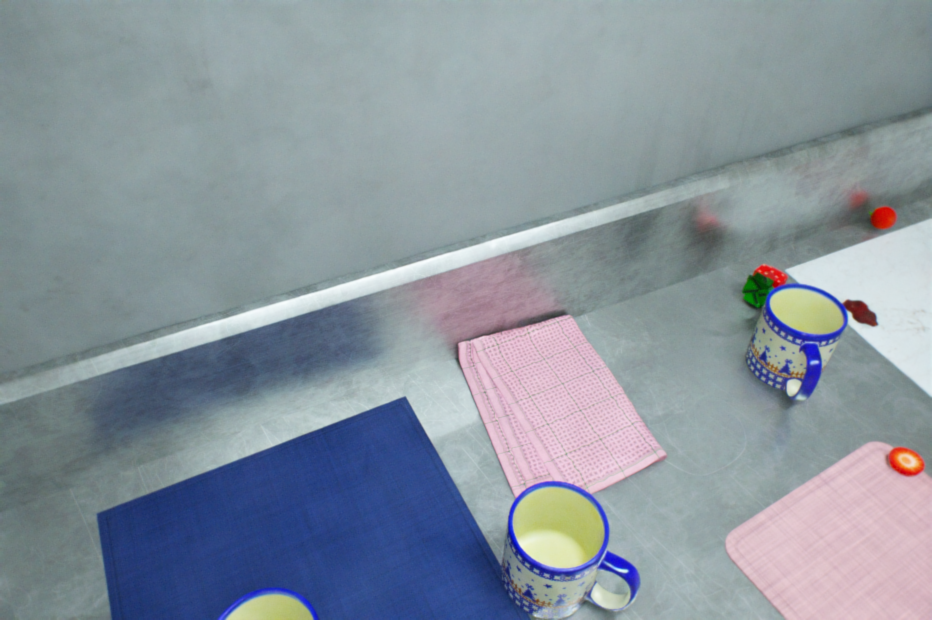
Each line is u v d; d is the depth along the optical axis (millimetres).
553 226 862
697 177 927
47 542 751
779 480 797
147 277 700
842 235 1104
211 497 785
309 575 721
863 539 743
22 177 591
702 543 744
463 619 688
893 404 871
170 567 728
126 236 663
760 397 880
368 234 778
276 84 630
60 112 572
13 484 759
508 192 823
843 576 715
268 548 742
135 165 624
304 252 758
